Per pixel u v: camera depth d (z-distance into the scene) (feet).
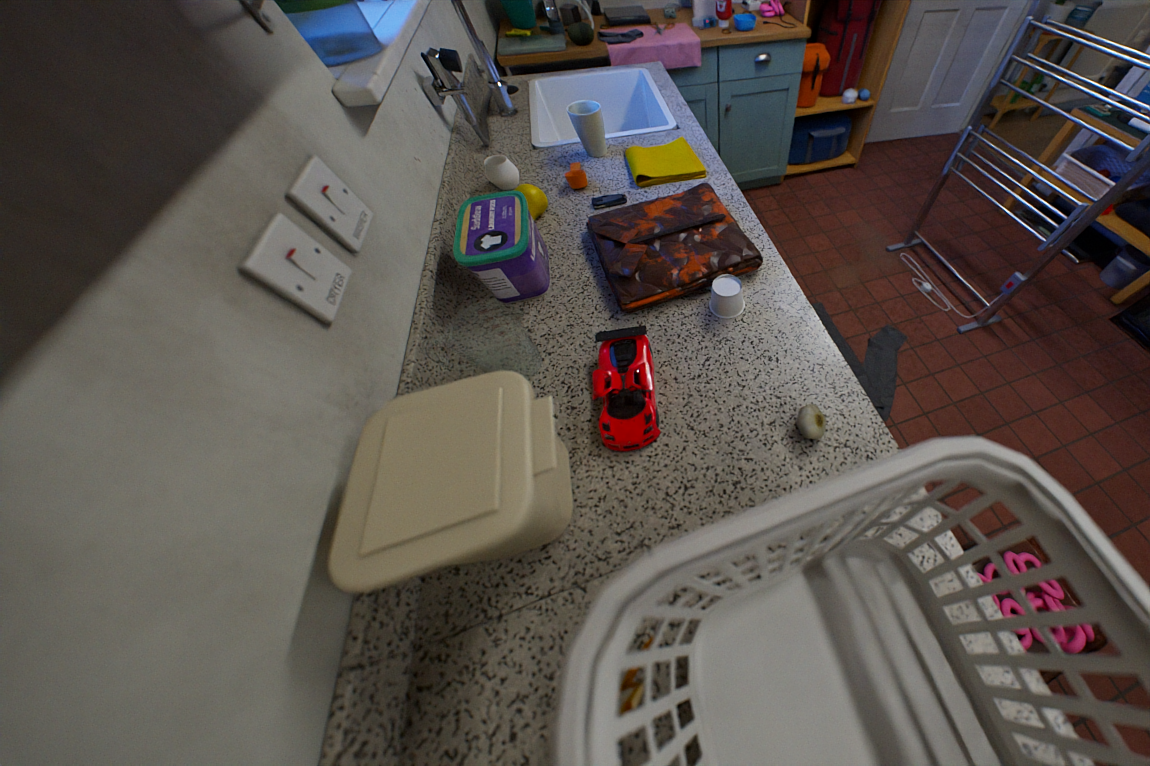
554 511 1.232
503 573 1.321
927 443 0.927
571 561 1.347
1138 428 4.805
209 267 0.969
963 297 6.127
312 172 1.343
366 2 2.373
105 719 0.630
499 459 1.021
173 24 1.047
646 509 1.455
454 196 2.410
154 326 0.830
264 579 0.901
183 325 0.882
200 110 1.054
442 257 2.048
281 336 1.104
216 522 0.842
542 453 1.050
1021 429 4.763
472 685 1.147
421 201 2.090
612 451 1.589
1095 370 5.325
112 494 0.705
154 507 0.754
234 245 1.044
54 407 0.667
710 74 5.647
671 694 0.956
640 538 1.395
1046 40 8.198
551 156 3.010
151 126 0.929
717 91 5.881
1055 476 4.416
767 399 1.751
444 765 1.048
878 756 1.071
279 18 1.435
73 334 0.712
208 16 1.155
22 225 0.688
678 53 5.218
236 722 0.785
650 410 1.588
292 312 1.158
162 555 0.747
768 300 2.125
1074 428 4.787
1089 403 5.007
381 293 1.571
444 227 2.164
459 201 2.463
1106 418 4.880
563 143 3.114
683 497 1.484
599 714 0.642
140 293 0.823
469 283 2.155
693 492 1.497
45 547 0.619
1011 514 4.155
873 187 8.013
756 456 1.589
